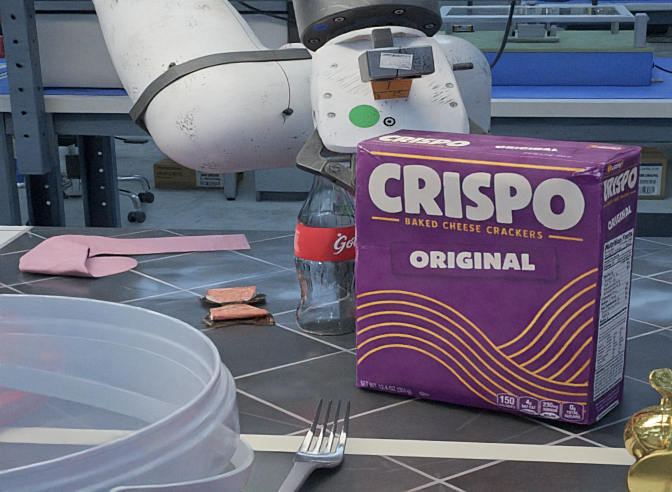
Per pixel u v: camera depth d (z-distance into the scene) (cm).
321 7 91.9
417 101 91.3
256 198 505.5
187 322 105.5
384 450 79.9
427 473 76.6
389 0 90.8
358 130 90.5
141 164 584.6
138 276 119.2
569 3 462.8
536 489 74.4
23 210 494.8
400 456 79.0
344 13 91.2
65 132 241.5
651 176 498.1
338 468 77.4
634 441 75.5
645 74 240.1
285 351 98.2
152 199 505.0
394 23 93.1
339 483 75.4
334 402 87.8
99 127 240.3
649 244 128.8
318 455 78.3
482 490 74.3
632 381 91.3
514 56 241.9
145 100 109.0
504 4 465.0
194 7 111.5
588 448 79.9
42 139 235.2
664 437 74.4
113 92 241.0
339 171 90.9
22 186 484.3
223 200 508.8
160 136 108.3
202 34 109.4
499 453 79.3
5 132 243.0
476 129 92.8
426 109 91.2
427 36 97.3
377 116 90.8
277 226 465.2
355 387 90.6
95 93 239.8
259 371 94.0
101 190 313.7
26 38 227.3
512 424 83.8
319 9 92.0
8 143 244.5
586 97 227.9
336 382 91.6
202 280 117.6
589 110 224.0
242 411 86.4
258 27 236.0
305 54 110.9
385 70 84.9
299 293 113.3
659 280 116.2
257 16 235.3
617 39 255.5
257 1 234.3
